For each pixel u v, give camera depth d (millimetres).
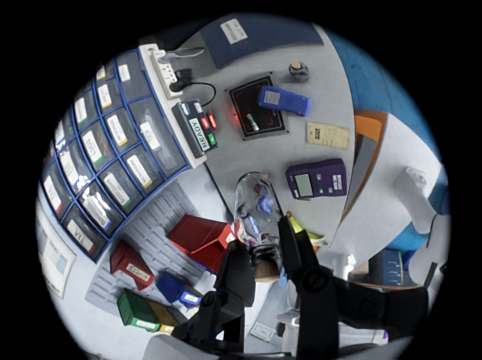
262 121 269
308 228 492
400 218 277
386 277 764
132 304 219
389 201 291
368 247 520
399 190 209
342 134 191
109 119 84
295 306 293
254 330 1528
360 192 383
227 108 274
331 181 262
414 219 125
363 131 428
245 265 80
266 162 370
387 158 205
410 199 145
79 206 81
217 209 645
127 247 257
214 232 339
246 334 1454
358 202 410
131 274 188
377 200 337
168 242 427
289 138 277
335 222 392
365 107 353
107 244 139
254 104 237
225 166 463
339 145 216
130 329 231
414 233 531
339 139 205
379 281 851
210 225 367
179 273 479
